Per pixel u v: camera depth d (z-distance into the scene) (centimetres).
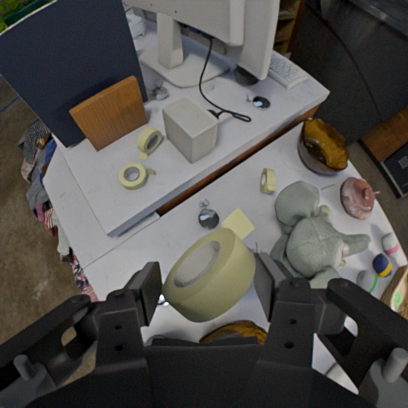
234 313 38.8
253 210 43.0
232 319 38.5
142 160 43.3
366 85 43.7
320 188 40.4
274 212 41.8
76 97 36.0
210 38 31.3
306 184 25.3
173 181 40.8
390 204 97.2
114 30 26.3
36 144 127.9
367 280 29.3
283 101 40.5
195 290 9.4
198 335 39.1
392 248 28.7
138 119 43.0
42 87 30.3
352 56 36.4
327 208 34.5
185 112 33.7
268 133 41.9
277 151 44.9
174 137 39.0
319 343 32.3
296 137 44.7
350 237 22.9
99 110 36.0
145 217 47.5
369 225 34.8
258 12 18.5
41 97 31.9
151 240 46.0
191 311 9.8
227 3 19.1
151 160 42.9
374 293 30.6
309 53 61.1
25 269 146.9
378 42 24.3
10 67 23.6
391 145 78.3
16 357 5.1
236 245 9.6
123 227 42.7
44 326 6.8
